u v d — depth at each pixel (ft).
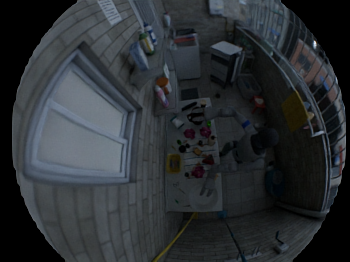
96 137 1.134
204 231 3.373
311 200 1.420
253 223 3.038
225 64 5.151
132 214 1.284
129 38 1.425
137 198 1.512
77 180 0.725
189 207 2.608
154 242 1.623
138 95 1.888
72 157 0.761
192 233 3.309
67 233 0.294
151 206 1.906
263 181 4.481
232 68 5.347
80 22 0.364
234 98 6.468
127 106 1.823
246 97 6.086
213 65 5.860
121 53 1.287
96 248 0.483
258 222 2.957
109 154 1.338
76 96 0.893
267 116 5.322
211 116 2.057
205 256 1.820
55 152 0.564
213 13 4.474
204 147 3.085
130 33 1.421
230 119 6.069
